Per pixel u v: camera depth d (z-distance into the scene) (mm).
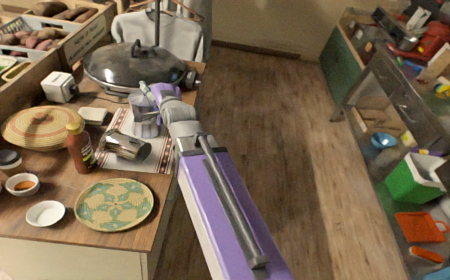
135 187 894
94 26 1515
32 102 1131
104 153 940
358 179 2196
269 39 3460
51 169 901
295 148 2351
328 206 1953
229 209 475
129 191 879
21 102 1066
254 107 2700
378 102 2435
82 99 1181
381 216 1961
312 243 1723
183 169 533
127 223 801
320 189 2058
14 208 787
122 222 800
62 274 1077
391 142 2157
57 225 771
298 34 3388
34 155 931
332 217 1890
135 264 914
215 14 3261
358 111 2426
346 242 1765
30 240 751
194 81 1324
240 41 3505
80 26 1401
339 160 2326
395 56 1953
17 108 1051
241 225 432
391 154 2122
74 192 853
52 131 899
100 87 1261
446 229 1610
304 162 2243
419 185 1600
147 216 815
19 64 1220
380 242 1804
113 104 1188
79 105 1150
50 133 894
